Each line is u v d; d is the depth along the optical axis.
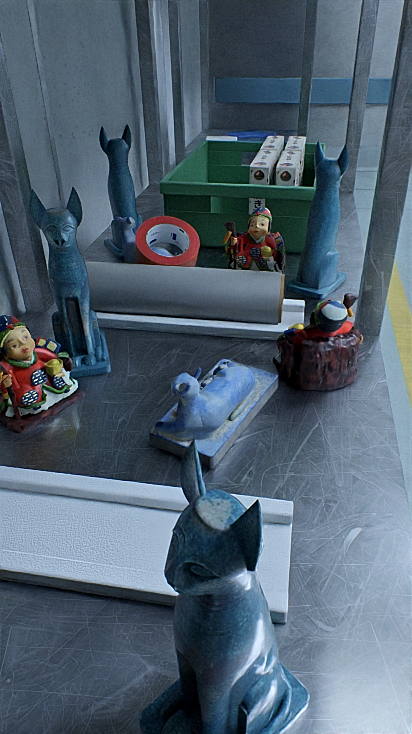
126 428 0.652
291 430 0.644
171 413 0.643
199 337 0.830
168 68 1.772
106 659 0.419
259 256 0.983
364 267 0.782
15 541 0.511
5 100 0.738
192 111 2.181
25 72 0.901
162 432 0.605
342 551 0.499
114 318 0.850
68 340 0.739
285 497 0.555
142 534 0.515
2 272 0.882
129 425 0.656
